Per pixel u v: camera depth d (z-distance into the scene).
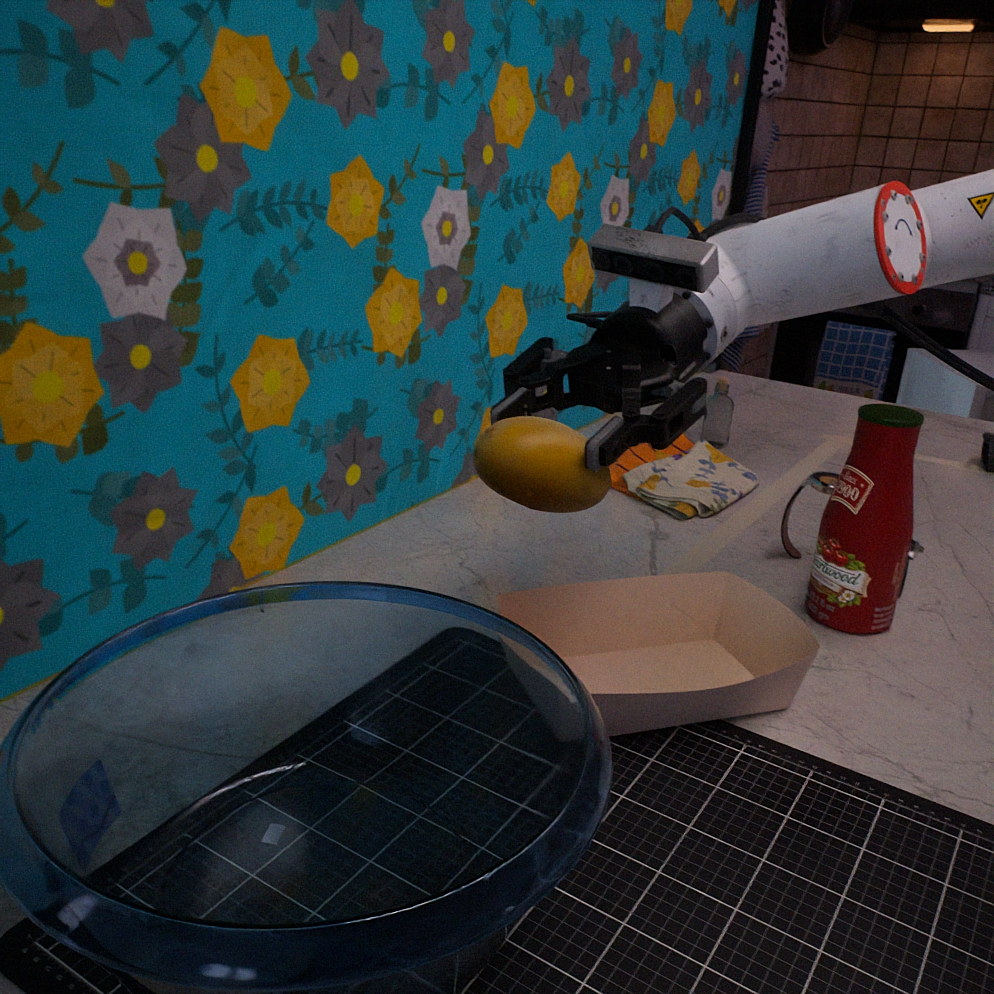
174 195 0.750
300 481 0.951
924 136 3.539
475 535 1.064
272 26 0.788
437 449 1.136
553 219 1.222
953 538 1.128
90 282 0.710
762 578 1.003
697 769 0.701
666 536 1.089
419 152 0.976
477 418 1.191
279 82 0.808
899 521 0.863
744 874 0.608
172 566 0.842
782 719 0.770
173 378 0.792
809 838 0.642
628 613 0.855
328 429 0.966
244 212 0.811
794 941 0.562
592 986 0.525
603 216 1.329
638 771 0.695
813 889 0.600
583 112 1.217
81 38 0.661
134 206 0.724
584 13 1.163
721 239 0.758
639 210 1.415
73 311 0.704
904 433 0.840
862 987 0.536
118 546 0.790
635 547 1.057
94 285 0.713
